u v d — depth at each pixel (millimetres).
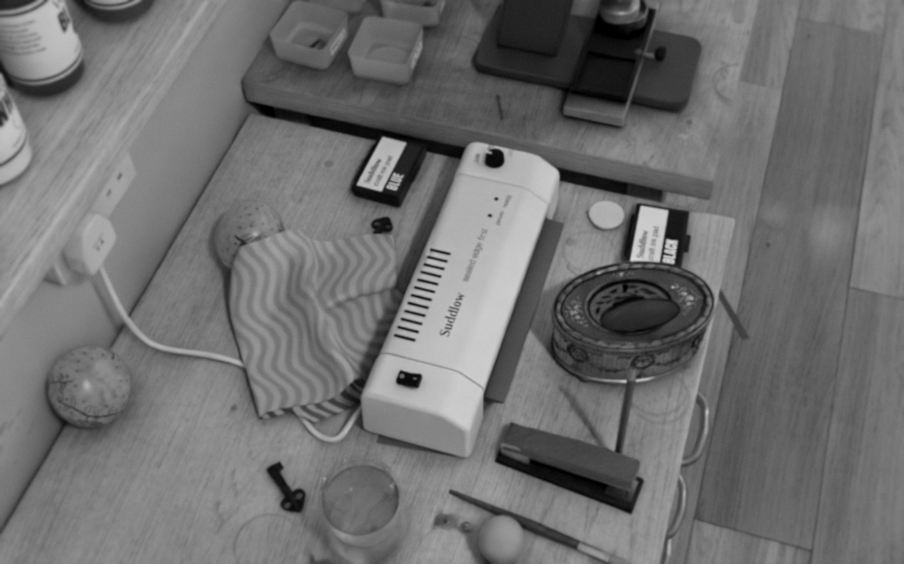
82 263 1037
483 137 1318
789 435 1942
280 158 1348
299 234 1215
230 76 1348
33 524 1072
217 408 1143
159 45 755
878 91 2434
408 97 1347
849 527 1838
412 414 1057
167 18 771
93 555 1052
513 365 1119
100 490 1092
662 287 1135
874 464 1905
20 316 1040
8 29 677
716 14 1422
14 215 668
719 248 1250
